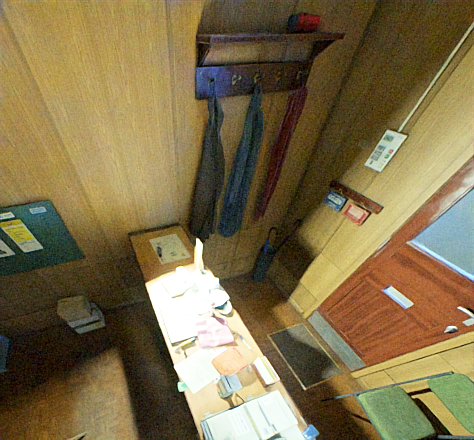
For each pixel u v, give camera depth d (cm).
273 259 250.1
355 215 144.7
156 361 204.1
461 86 90.2
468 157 93.7
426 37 94.6
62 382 192.8
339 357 203.1
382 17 105.1
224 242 210.7
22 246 140.6
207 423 74.9
